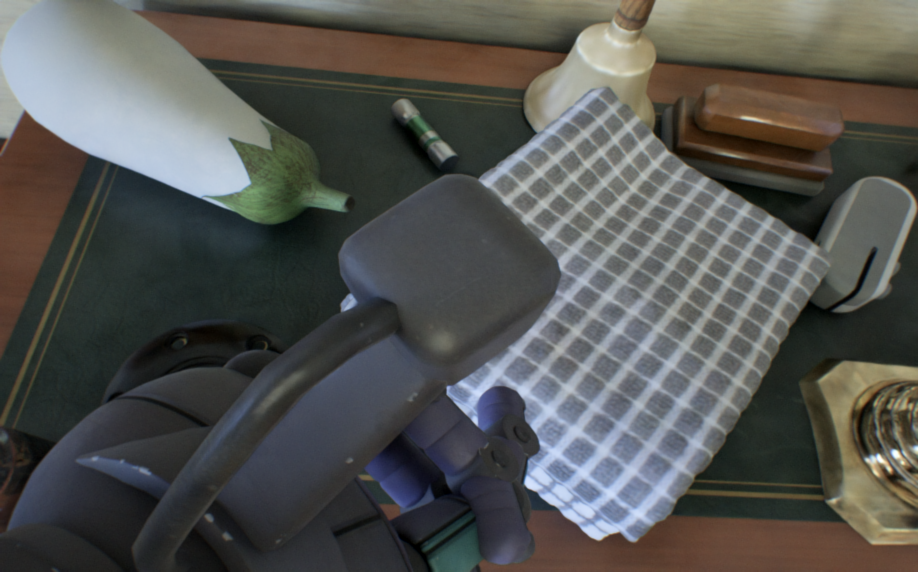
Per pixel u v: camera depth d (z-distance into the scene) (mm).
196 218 314
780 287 257
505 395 153
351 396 56
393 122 361
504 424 142
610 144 278
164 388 85
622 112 282
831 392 295
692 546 262
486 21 415
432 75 385
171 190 321
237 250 308
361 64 383
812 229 355
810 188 359
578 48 334
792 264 265
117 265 297
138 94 270
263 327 289
